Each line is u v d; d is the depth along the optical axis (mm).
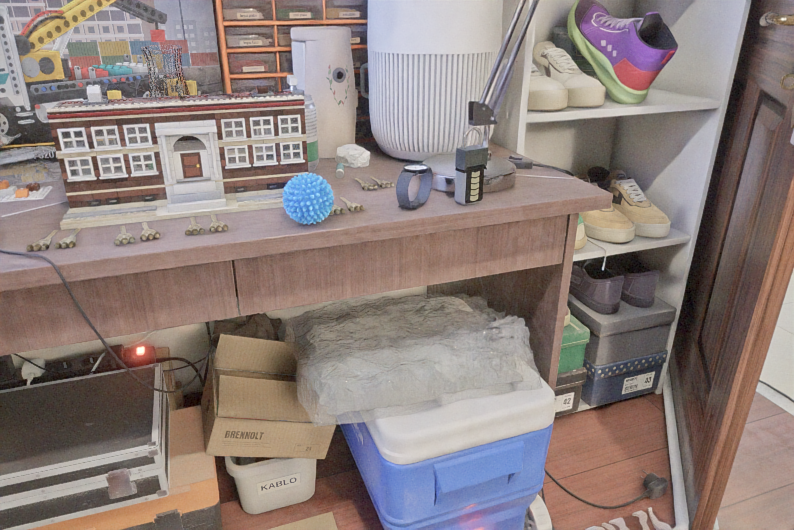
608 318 1460
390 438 949
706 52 1331
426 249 893
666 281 1545
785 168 926
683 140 1427
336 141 1112
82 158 791
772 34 1118
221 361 1222
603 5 1486
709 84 1336
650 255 1587
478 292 1320
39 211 852
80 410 1061
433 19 959
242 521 1247
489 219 860
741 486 1331
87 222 789
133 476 979
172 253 721
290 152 878
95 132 864
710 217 1451
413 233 826
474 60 1000
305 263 834
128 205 835
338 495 1311
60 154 782
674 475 1329
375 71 1053
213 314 816
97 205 821
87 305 753
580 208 909
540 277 1069
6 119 1049
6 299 717
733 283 1148
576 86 1209
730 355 1086
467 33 975
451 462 987
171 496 1043
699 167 1394
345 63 1069
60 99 1065
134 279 760
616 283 1449
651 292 1491
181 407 1361
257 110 840
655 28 1194
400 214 834
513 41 1133
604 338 1464
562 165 1634
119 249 721
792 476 1358
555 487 1330
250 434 1117
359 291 882
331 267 850
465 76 1004
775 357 1808
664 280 1552
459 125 1041
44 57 1032
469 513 1065
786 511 1266
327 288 861
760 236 1007
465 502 1052
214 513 1092
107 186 816
